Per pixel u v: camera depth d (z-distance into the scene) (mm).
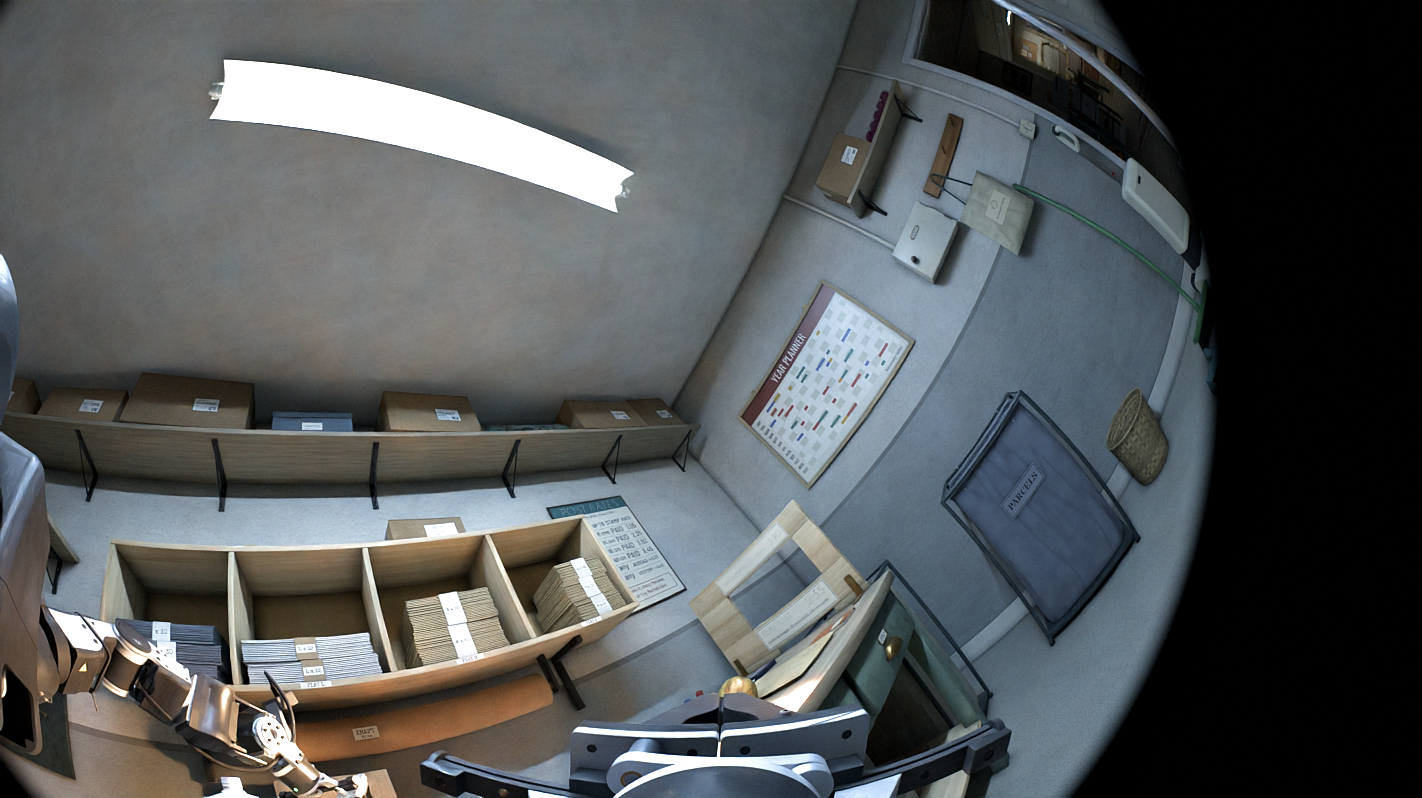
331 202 1111
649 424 2165
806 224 1877
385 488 1455
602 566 1192
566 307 1812
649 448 2206
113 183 646
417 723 682
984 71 1740
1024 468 686
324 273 1239
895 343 1474
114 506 775
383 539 1263
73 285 698
